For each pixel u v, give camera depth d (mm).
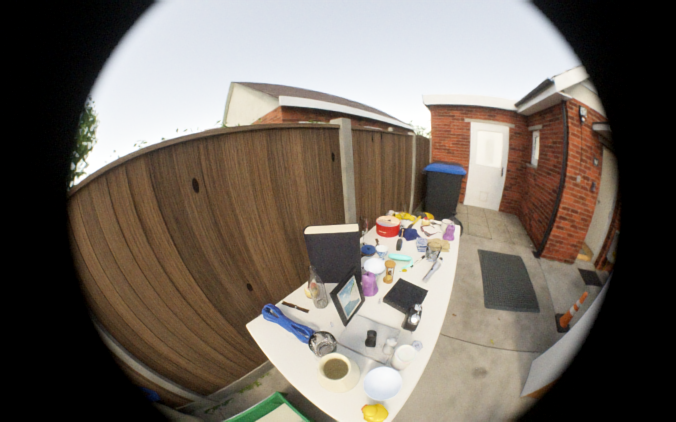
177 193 355
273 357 397
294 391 585
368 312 603
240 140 505
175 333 292
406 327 448
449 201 2354
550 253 1008
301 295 711
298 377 333
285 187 715
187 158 363
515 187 2334
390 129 3900
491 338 671
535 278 936
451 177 2200
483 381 365
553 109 677
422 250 952
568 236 729
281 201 712
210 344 425
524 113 1581
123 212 182
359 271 744
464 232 2259
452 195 2289
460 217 2757
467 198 3247
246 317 609
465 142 2876
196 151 383
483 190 2923
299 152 735
